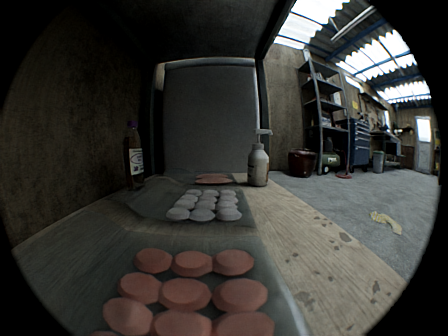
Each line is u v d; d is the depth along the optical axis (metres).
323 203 0.663
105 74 0.248
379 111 1.516
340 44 0.941
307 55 1.222
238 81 0.546
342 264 0.067
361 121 1.233
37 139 0.082
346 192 0.760
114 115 0.341
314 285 0.060
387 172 1.171
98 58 0.192
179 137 0.590
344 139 1.511
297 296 0.056
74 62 0.118
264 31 0.299
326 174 1.473
